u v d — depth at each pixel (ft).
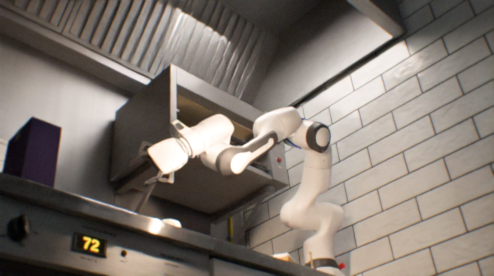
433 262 6.467
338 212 6.955
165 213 8.017
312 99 8.999
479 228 6.204
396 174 7.274
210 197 8.066
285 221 6.858
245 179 7.700
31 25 7.467
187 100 7.529
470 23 7.251
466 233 6.295
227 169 5.747
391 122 7.637
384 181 7.376
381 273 6.917
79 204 3.927
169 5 8.600
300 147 6.754
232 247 4.818
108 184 7.537
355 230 7.444
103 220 4.035
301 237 8.119
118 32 8.254
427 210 6.755
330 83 8.817
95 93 8.146
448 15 7.562
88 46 7.986
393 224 7.039
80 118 7.729
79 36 7.932
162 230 4.352
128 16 8.251
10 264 4.039
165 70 7.407
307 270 5.408
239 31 9.430
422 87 7.458
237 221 9.033
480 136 6.582
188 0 8.773
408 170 7.169
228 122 5.971
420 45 7.738
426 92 7.381
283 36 10.022
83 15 7.866
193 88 7.460
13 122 6.943
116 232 4.127
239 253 4.845
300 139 6.625
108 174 7.617
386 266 6.900
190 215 8.351
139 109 7.570
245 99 9.861
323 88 8.901
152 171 7.161
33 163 3.954
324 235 6.703
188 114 7.793
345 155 8.048
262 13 9.697
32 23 7.496
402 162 7.271
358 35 8.587
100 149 7.722
